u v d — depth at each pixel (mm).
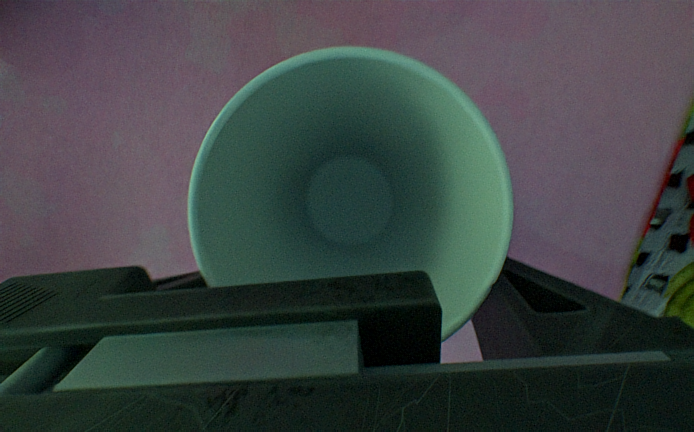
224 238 87
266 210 122
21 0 183
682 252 218
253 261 99
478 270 80
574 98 179
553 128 181
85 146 191
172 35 184
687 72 167
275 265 112
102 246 198
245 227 101
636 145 174
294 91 82
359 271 143
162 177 193
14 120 190
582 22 176
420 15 181
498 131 186
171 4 182
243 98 71
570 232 182
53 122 190
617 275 179
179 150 191
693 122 222
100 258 199
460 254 92
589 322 60
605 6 173
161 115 189
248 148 91
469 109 71
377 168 186
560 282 72
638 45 171
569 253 183
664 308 207
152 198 194
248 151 92
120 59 186
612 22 173
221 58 185
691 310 189
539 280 74
